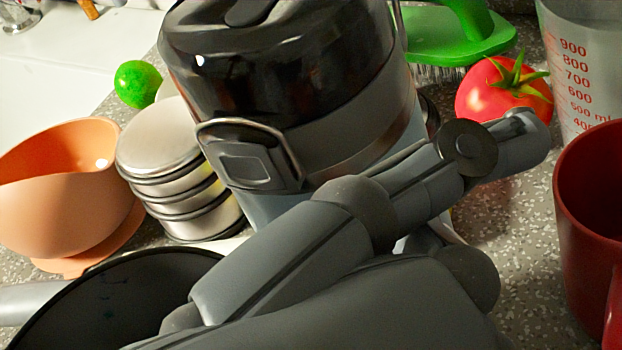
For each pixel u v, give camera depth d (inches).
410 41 21.79
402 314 4.72
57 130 23.16
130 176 18.94
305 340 4.45
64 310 9.92
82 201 19.72
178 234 20.42
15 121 40.04
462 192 5.96
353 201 5.40
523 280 16.81
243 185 9.41
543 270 16.83
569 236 13.43
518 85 18.51
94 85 32.54
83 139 23.45
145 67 25.05
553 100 18.69
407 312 4.74
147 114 20.01
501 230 17.93
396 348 4.61
